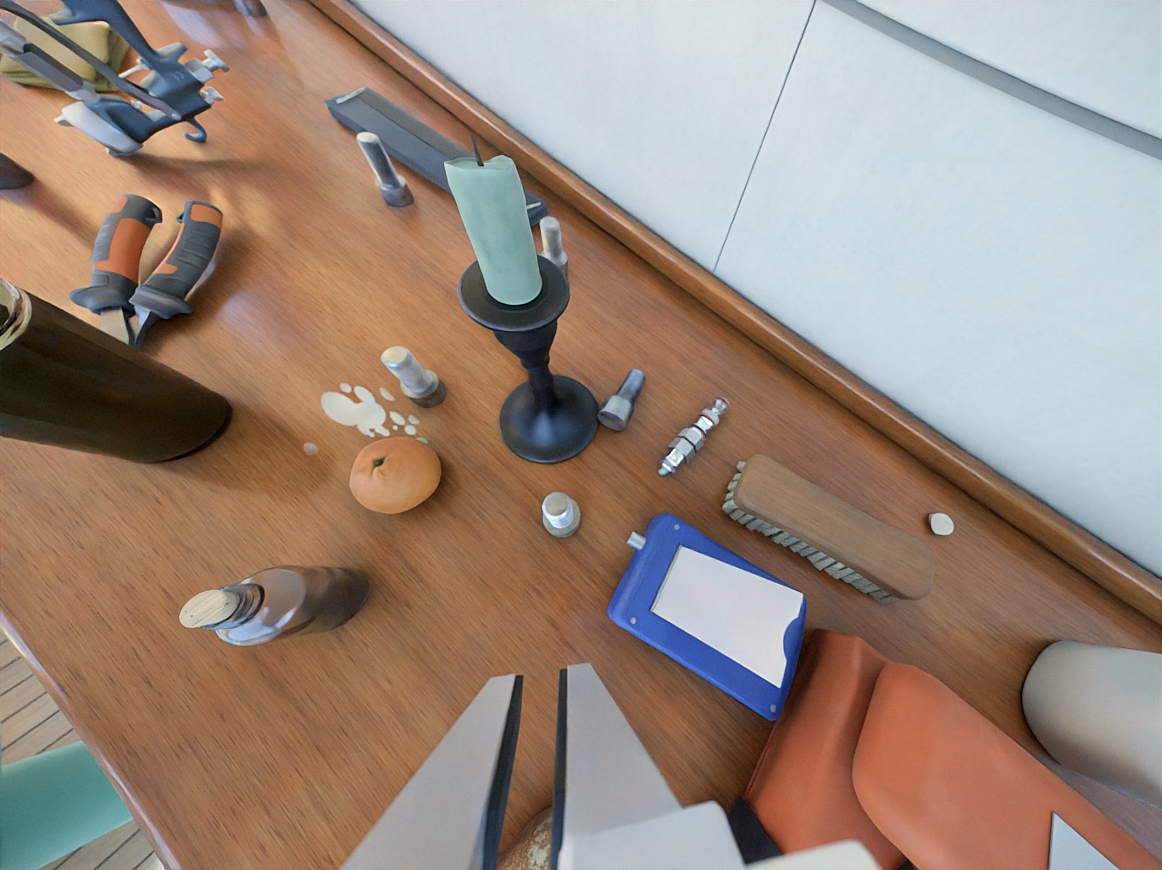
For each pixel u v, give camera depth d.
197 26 0.527
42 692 0.880
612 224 0.466
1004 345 0.300
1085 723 0.278
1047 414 0.315
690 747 0.269
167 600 0.265
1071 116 0.212
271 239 0.403
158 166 0.420
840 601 0.328
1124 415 0.285
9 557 0.266
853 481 0.382
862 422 0.416
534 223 0.471
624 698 0.275
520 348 0.223
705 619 0.249
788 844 0.216
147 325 0.336
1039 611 0.352
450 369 0.368
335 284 0.391
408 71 0.539
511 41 0.417
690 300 0.459
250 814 0.230
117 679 0.247
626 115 0.381
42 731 0.857
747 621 0.235
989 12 0.205
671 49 0.315
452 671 0.267
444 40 0.484
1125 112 0.200
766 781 0.250
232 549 0.281
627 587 0.277
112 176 0.406
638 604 0.271
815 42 0.256
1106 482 0.324
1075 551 0.359
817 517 0.308
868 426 0.415
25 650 0.250
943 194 0.264
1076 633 0.349
